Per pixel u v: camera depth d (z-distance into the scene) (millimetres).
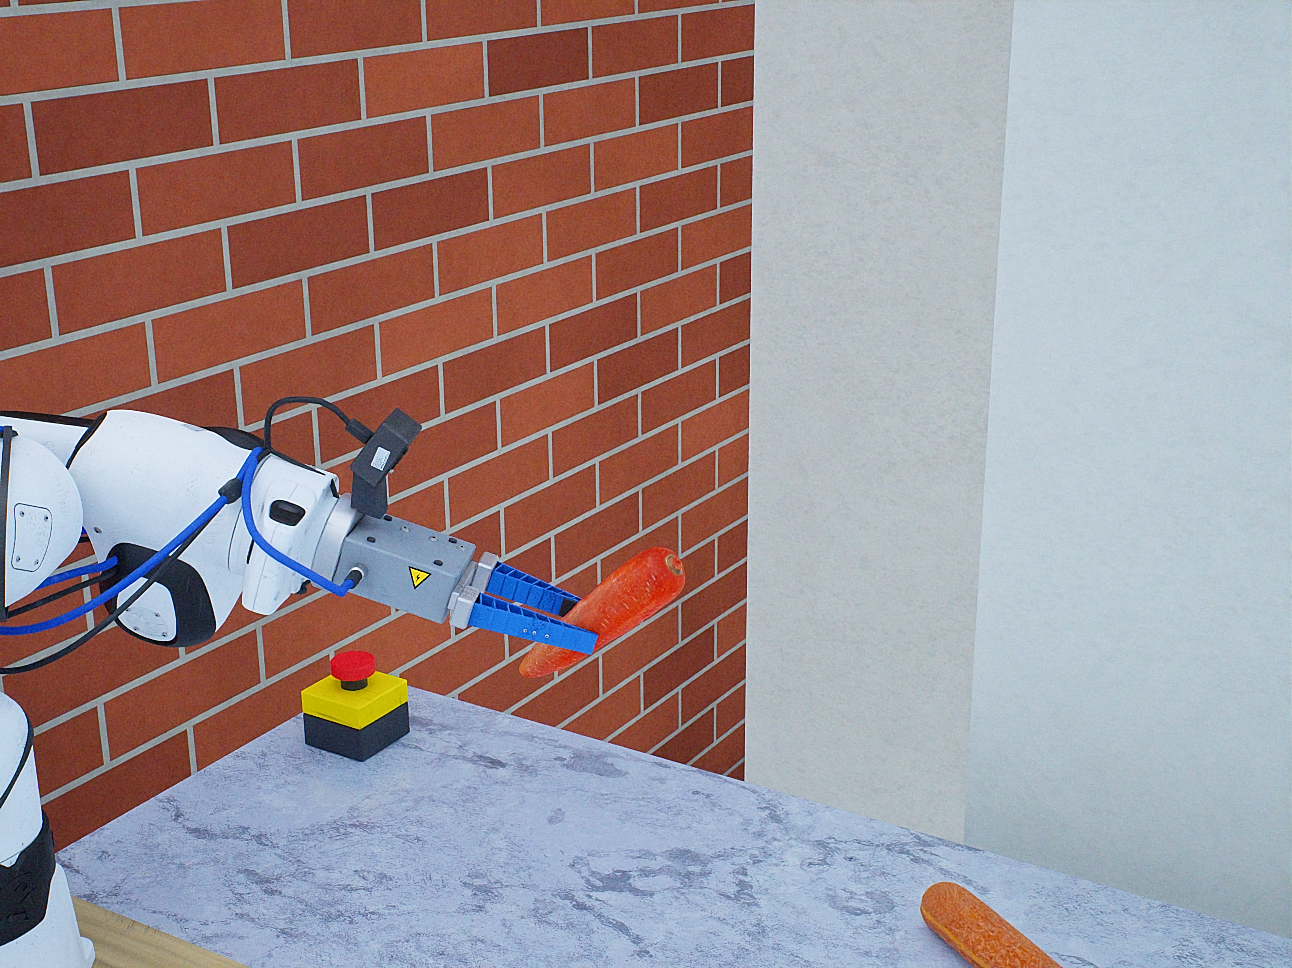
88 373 1714
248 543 1199
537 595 1261
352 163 1978
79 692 1775
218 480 1205
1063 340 1349
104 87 1672
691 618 2836
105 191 1693
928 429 2107
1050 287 1343
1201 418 1309
